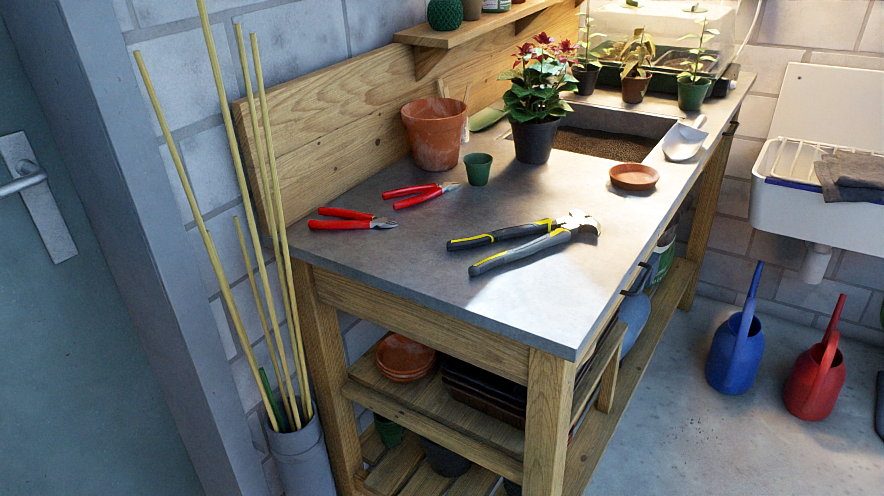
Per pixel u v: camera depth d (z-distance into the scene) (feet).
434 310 2.873
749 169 6.293
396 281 2.947
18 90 2.678
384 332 4.960
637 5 5.305
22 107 2.710
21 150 2.737
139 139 2.652
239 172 2.633
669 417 5.723
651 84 5.240
